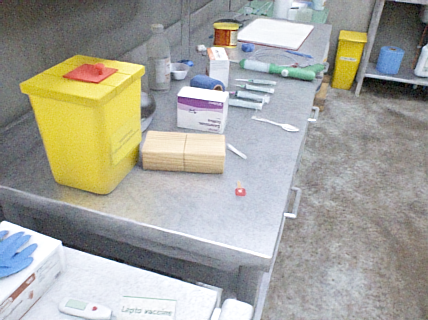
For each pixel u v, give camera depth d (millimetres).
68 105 673
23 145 880
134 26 1283
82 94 655
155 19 1420
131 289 658
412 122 3169
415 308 1677
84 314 602
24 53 847
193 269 827
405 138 2938
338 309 1653
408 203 2281
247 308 644
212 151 845
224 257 699
